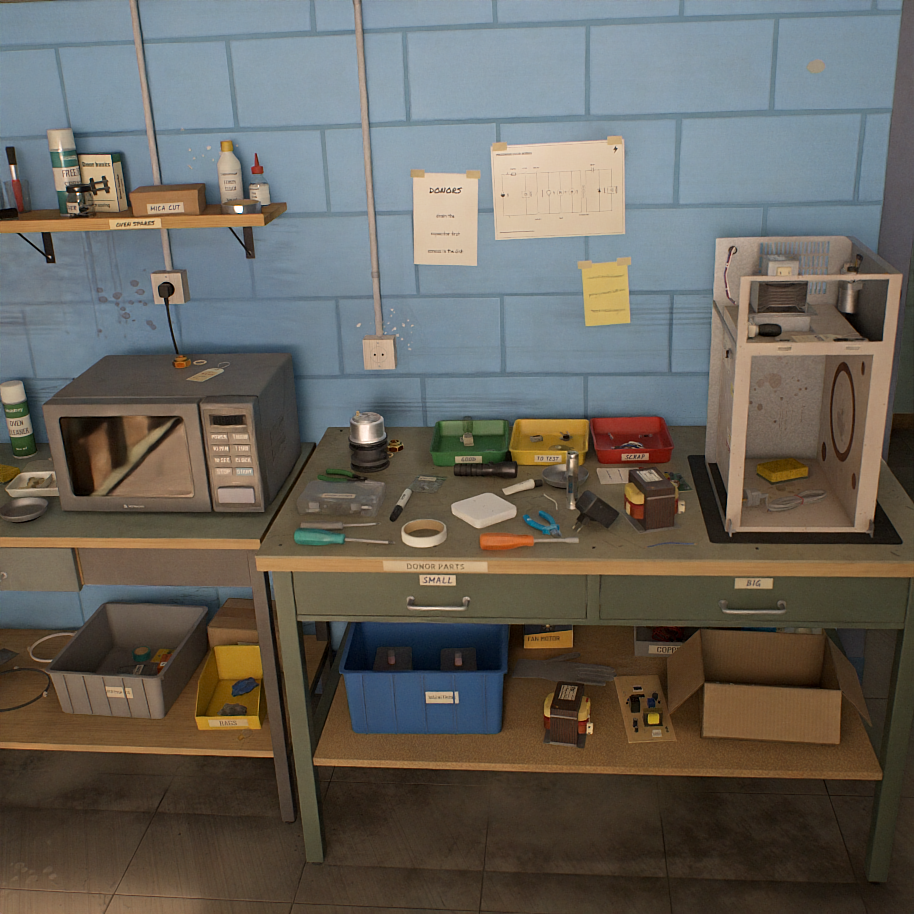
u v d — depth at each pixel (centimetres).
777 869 235.9
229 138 248.2
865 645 316.3
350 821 255.8
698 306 253.0
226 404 224.3
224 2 236.9
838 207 241.4
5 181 256.9
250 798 264.7
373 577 212.4
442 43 236.0
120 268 262.6
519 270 253.7
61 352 272.6
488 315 258.7
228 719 254.0
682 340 256.5
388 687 231.7
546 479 231.9
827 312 220.1
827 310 221.5
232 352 268.3
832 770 220.1
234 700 266.5
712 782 263.5
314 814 236.6
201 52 241.5
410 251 254.5
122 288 264.5
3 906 234.4
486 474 238.8
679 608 208.7
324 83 241.5
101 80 245.8
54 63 245.3
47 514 240.5
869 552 200.5
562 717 228.6
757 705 224.1
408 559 206.5
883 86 231.0
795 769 220.9
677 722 237.1
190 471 231.5
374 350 260.1
